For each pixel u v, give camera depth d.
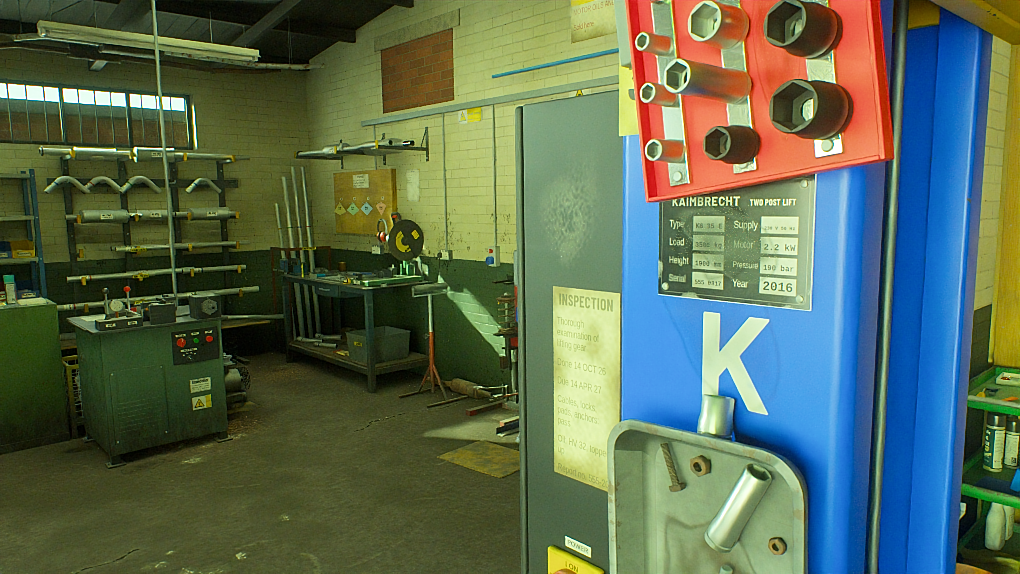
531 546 0.670
